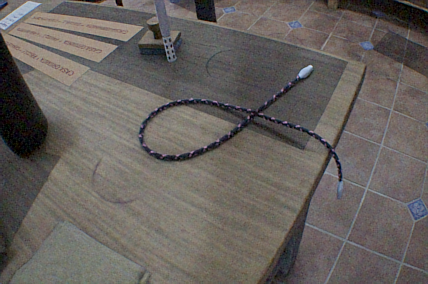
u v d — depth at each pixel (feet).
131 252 0.995
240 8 6.804
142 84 1.543
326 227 3.435
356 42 5.611
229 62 1.572
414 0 5.377
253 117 1.306
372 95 4.671
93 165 1.252
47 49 1.948
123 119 1.402
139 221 1.069
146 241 1.017
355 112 4.489
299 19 6.288
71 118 1.454
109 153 1.284
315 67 1.480
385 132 4.183
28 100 1.235
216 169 1.175
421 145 3.936
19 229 1.079
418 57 5.175
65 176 1.231
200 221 1.047
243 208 1.060
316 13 6.397
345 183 3.766
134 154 1.266
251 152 1.206
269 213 1.035
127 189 1.161
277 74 1.474
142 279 0.925
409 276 2.836
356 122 4.366
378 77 4.922
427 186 3.514
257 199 1.075
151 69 1.613
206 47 1.679
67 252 0.982
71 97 1.559
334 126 1.236
